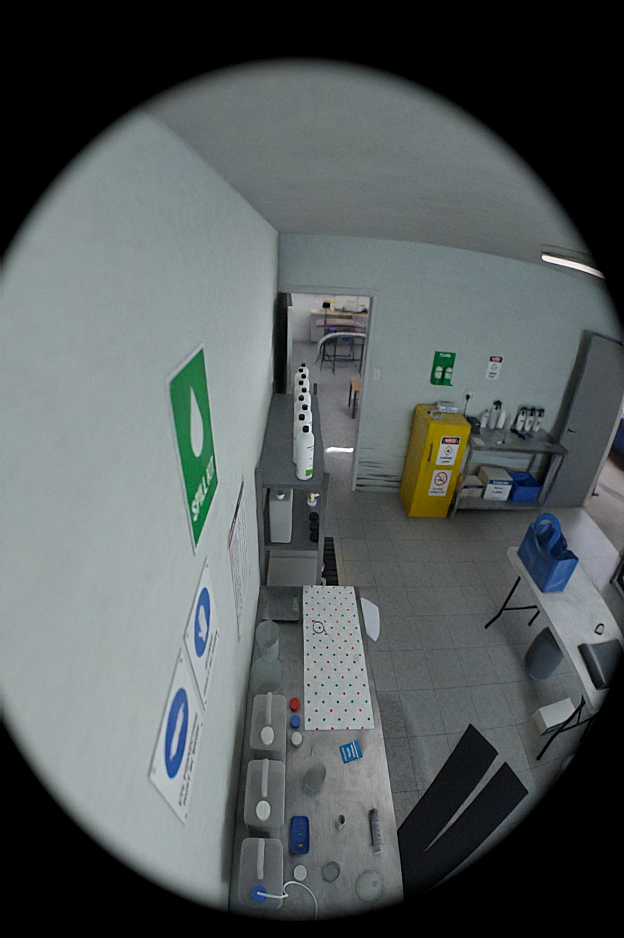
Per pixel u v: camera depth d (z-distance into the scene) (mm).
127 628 362
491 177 526
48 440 232
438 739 2054
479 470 3956
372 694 1420
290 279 3102
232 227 882
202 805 649
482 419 3687
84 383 275
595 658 1618
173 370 495
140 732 382
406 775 1894
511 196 624
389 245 2942
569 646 1729
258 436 1690
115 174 285
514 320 3225
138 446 388
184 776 534
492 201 731
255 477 1591
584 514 4009
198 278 599
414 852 1555
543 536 2283
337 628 1676
